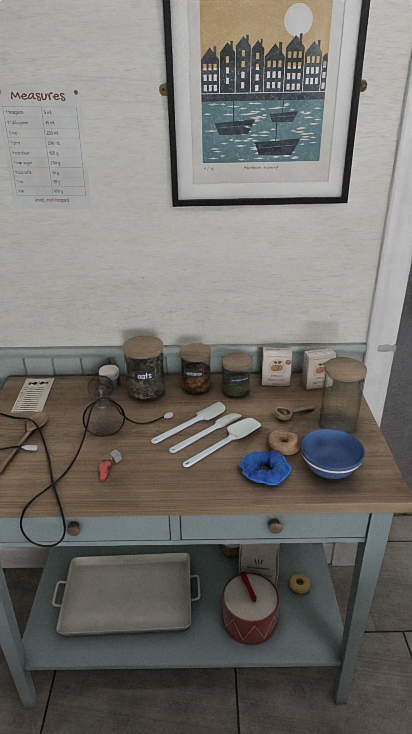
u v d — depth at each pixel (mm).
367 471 1300
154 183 1433
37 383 1662
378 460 1335
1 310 1615
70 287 1580
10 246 1516
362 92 1328
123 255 1532
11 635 1495
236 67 1291
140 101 1333
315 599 1776
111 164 1408
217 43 1266
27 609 2001
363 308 1622
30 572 2144
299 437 1383
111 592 1804
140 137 1375
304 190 1435
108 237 1505
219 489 1251
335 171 1412
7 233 1497
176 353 1674
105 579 1849
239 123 1353
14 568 2162
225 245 1520
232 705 1698
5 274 1558
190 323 1642
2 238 1504
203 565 1899
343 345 1667
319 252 1532
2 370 1711
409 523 2347
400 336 3890
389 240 1490
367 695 1721
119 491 1249
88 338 1665
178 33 1253
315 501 1215
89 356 1683
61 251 1524
